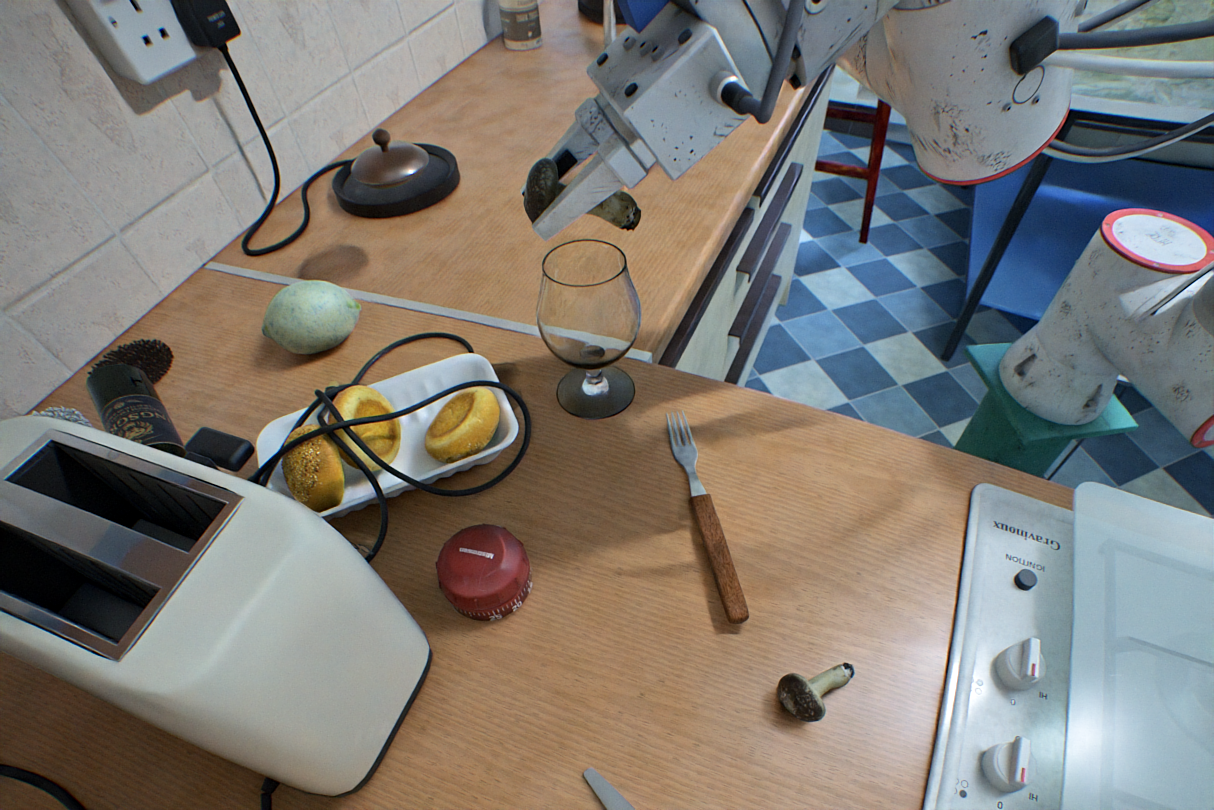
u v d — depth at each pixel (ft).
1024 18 0.785
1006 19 0.781
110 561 0.931
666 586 1.615
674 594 1.604
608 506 1.735
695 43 0.698
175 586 0.908
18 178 1.771
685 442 1.826
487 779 1.381
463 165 2.705
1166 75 0.809
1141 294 1.913
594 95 3.073
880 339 6.448
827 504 1.738
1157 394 1.942
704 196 2.536
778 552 1.662
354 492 1.752
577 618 1.573
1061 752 1.370
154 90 2.007
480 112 2.990
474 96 3.092
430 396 1.877
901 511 1.727
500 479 1.765
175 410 1.956
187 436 1.896
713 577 1.627
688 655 1.524
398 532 1.700
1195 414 1.832
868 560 1.650
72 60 1.809
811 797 1.358
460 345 2.068
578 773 1.389
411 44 2.947
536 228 0.881
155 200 2.111
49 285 1.906
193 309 2.223
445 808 1.349
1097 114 4.094
